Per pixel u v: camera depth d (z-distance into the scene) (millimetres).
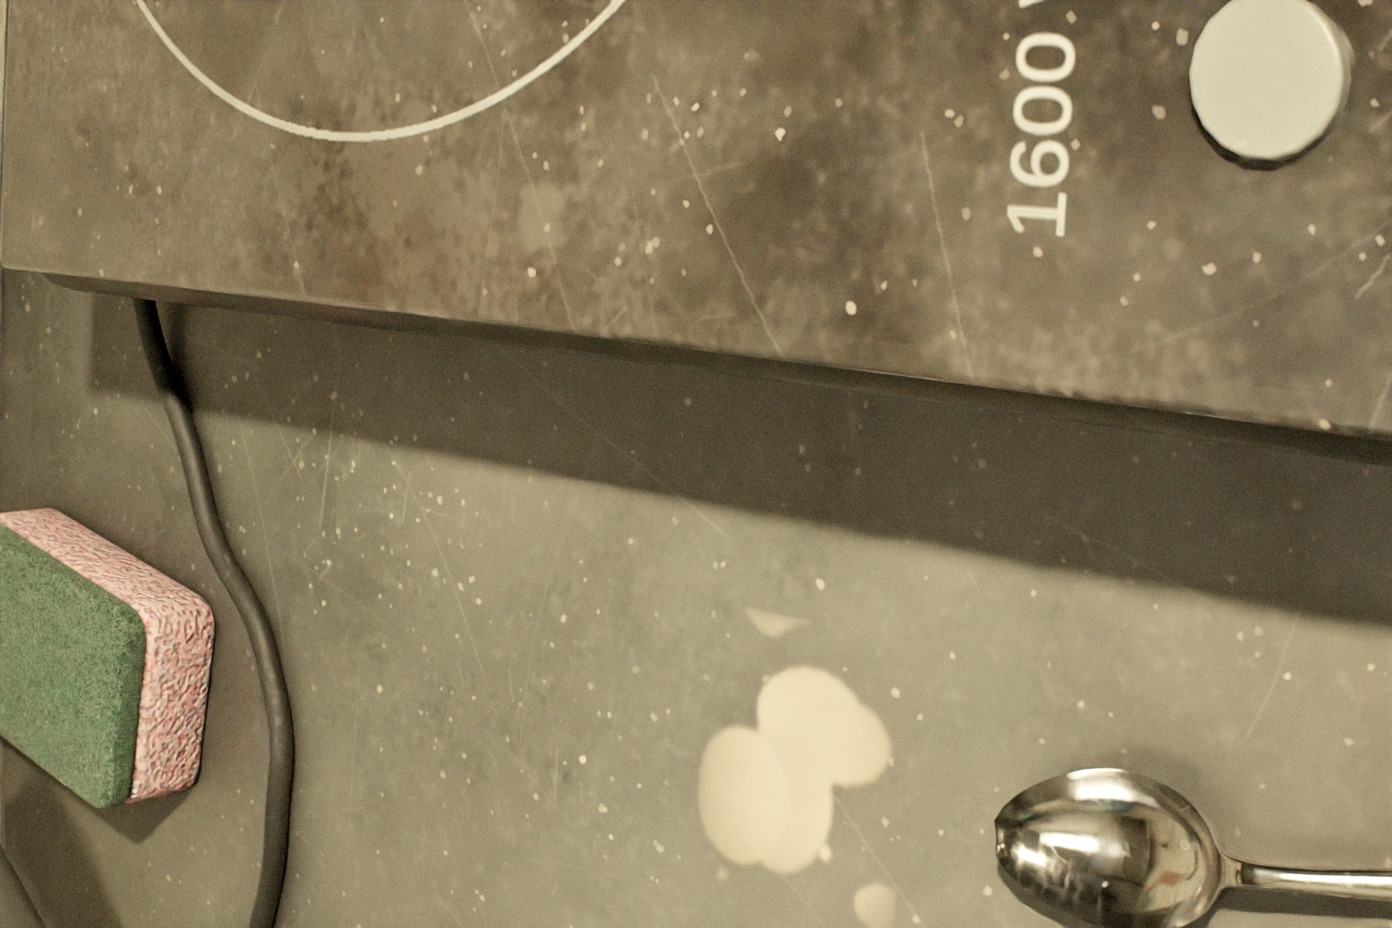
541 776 442
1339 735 321
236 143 395
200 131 402
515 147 344
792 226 308
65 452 557
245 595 499
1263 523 328
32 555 520
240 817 516
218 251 401
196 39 401
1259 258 258
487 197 350
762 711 400
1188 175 264
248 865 516
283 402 491
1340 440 262
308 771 496
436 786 465
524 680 443
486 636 450
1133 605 345
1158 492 340
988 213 285
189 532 521
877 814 384
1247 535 330
